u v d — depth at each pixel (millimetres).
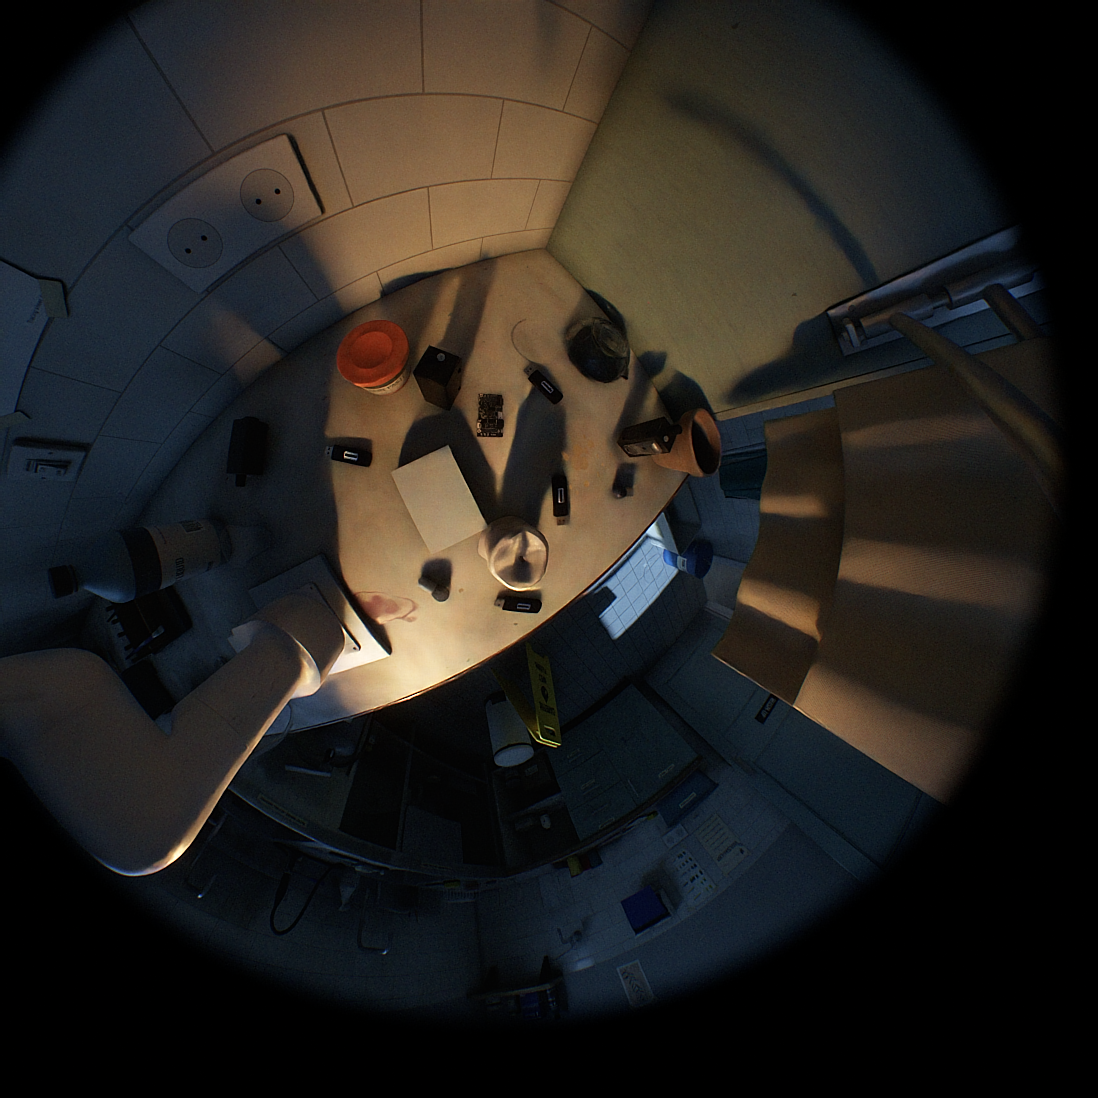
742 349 172
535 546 207
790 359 119
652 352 312
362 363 205
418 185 142
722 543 989
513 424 288
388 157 97
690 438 224
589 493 296
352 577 231
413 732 791
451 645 241
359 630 213
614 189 166
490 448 279
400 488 232
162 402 114
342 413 252
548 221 276
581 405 309
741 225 87
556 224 284
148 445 118
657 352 303
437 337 284
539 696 738
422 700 934
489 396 285
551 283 332
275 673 99
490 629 252
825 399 280
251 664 88
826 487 65
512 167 155
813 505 73
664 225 158
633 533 304
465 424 277
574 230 269
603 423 313
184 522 136
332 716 181
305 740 477
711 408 261
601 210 207
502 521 253
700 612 1341
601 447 307
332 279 197
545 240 325
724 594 1474
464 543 261
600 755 658
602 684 1144
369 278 233
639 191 146
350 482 245
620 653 1197
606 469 305
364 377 204
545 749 872
